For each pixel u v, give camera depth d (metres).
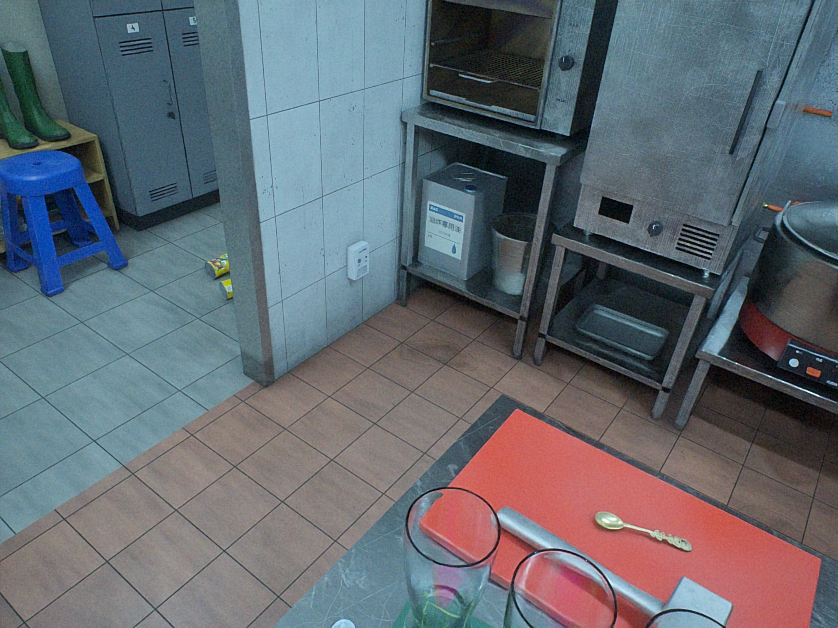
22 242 2.616
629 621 0.636
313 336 2.223
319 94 1.797
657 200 1.751
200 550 1.583
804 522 1.767
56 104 2.829
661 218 1.801
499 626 0.640
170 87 2.734
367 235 2.255
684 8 1.509
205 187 3.133
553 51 1.838
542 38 2.205
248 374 2.136
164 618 1.433
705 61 1.531
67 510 1.659
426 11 2.044
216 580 1.518
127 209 2.926
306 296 2.104
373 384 2.151
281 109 1.704
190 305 2.483
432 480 0.793
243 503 1.710
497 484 0.775
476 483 0.774
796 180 2.039
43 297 2.470
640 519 0.743
